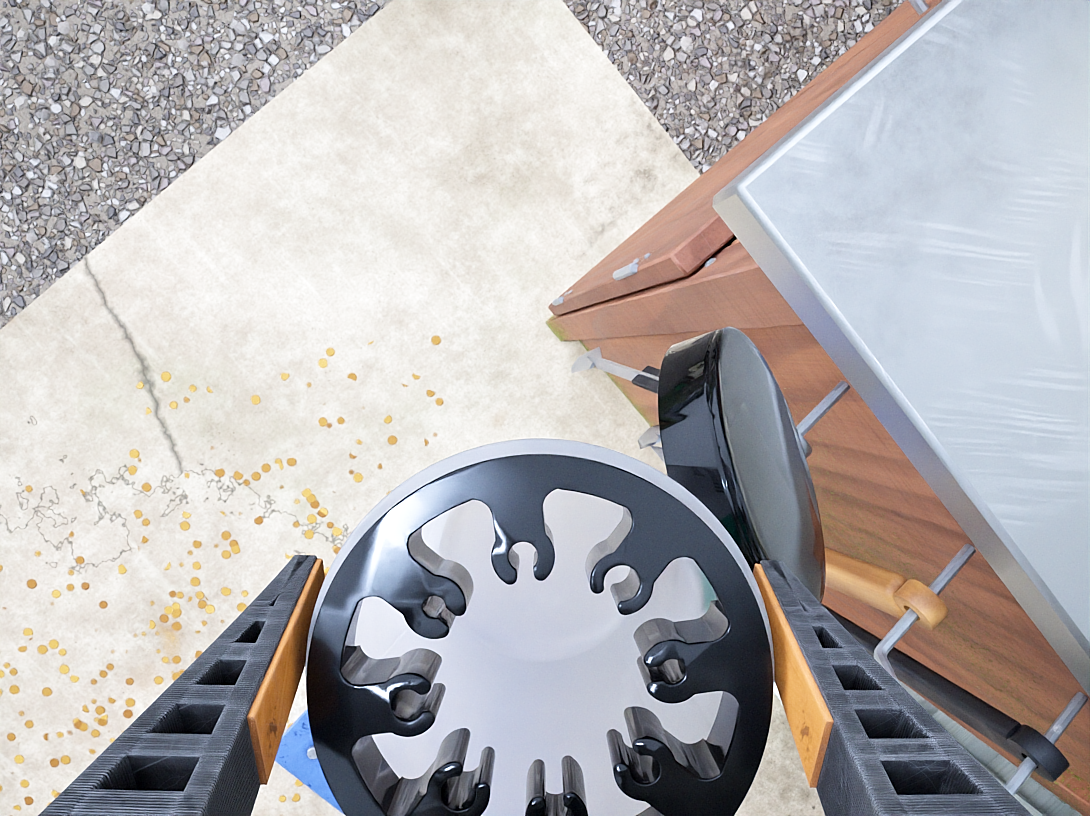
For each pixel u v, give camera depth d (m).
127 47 1.104
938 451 0.326
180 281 1.137
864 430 0.457
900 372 0.320
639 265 0.579
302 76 1.135
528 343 1.202
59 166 1.106
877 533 0.579
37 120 1.098
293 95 1.136
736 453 0.172
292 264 1.154
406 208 1.166
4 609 1.142
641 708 0.132
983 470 0.327
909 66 0.311
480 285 1.187
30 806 1.167
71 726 1.165
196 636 1.177
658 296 0.563
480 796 0.119
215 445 1.160
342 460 1.183
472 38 1.159
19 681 1.152
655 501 0.120
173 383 1.146
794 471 0.214
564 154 1.187
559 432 1.218
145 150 1.118
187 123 1.122
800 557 0.194
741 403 0.188
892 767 0.099
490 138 1.173
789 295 0.337
